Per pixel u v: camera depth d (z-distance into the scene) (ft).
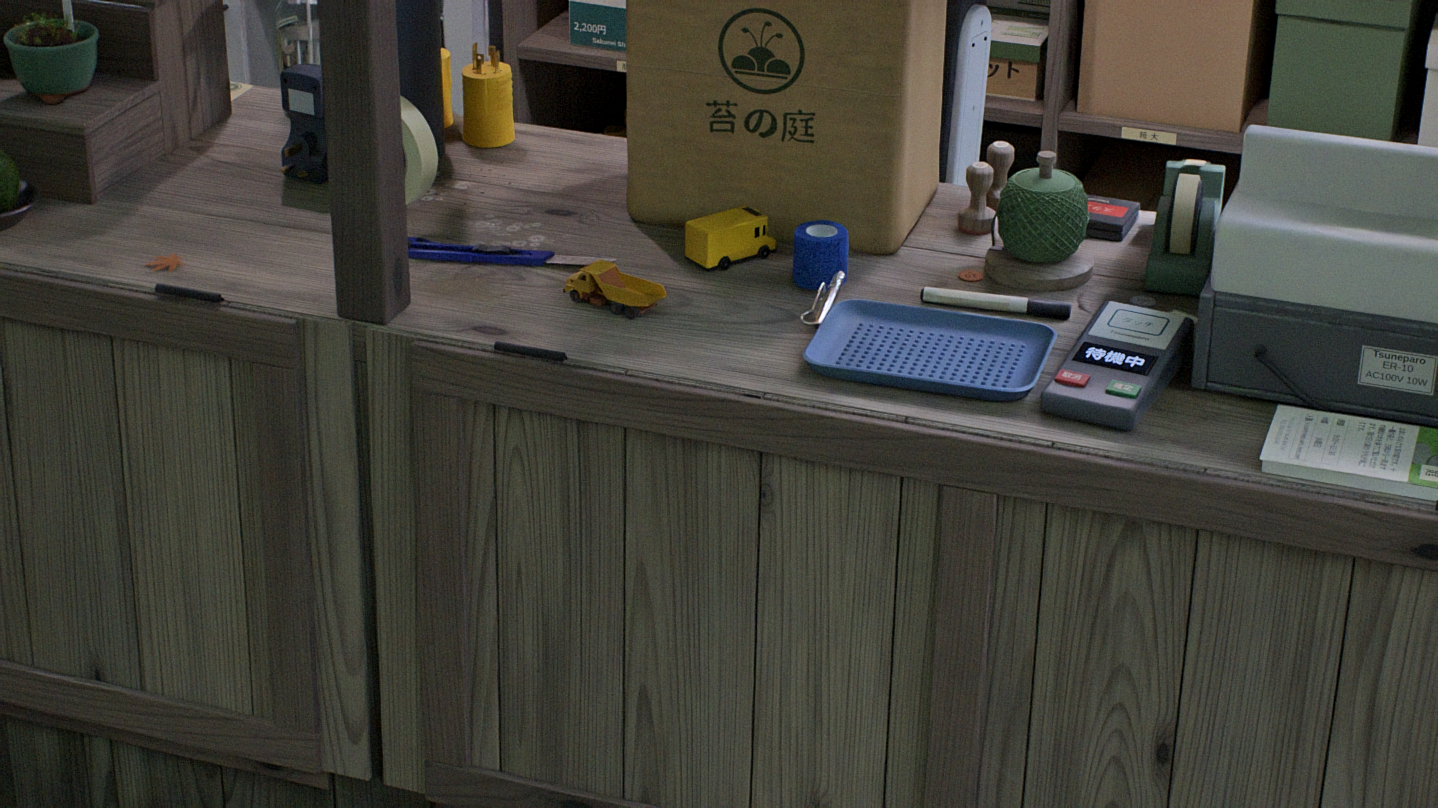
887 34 7.623
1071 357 7.082
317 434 7.649
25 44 8.193
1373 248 6.788
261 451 7.699
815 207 7.950
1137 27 11.534
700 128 7.957
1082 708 7.111
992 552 6.978
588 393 7.219
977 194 8.062
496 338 7.389
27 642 8.386
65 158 8.201
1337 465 6.647
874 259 7.917
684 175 8.047
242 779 8.430
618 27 12.442
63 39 8.202
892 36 7.622
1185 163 7.916
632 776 7.742
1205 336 7.020
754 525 7.244
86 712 8.365
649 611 7.484
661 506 7.327
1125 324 7.207
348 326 7.459
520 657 7.714
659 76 7.922
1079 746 7.162
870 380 7.111
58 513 8.121
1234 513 6.679
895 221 7.894
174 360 7.727
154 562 8.066
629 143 8.058
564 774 7.831
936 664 7.173
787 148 7.893
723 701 7.518
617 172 8.544
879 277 7.796
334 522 7.756
